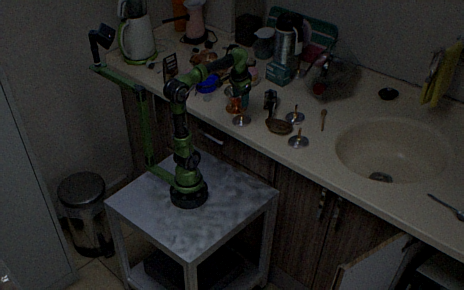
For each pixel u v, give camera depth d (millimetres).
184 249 1945
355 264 1607
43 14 2243
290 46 2196
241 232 2607
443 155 1860
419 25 1882
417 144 1982
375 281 1820
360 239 1929
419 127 1943
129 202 2162
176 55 2533
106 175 3113
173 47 2589
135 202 2157
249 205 2046
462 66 1844
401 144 2030
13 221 2270
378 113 2007
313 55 2293
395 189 1732
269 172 2124
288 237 2300
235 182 2145
